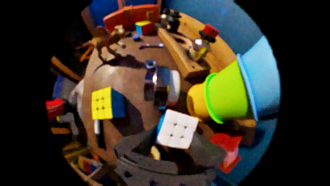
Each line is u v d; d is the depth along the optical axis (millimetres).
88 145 593
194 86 167
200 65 150
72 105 129
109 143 114
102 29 69
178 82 93
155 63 163
